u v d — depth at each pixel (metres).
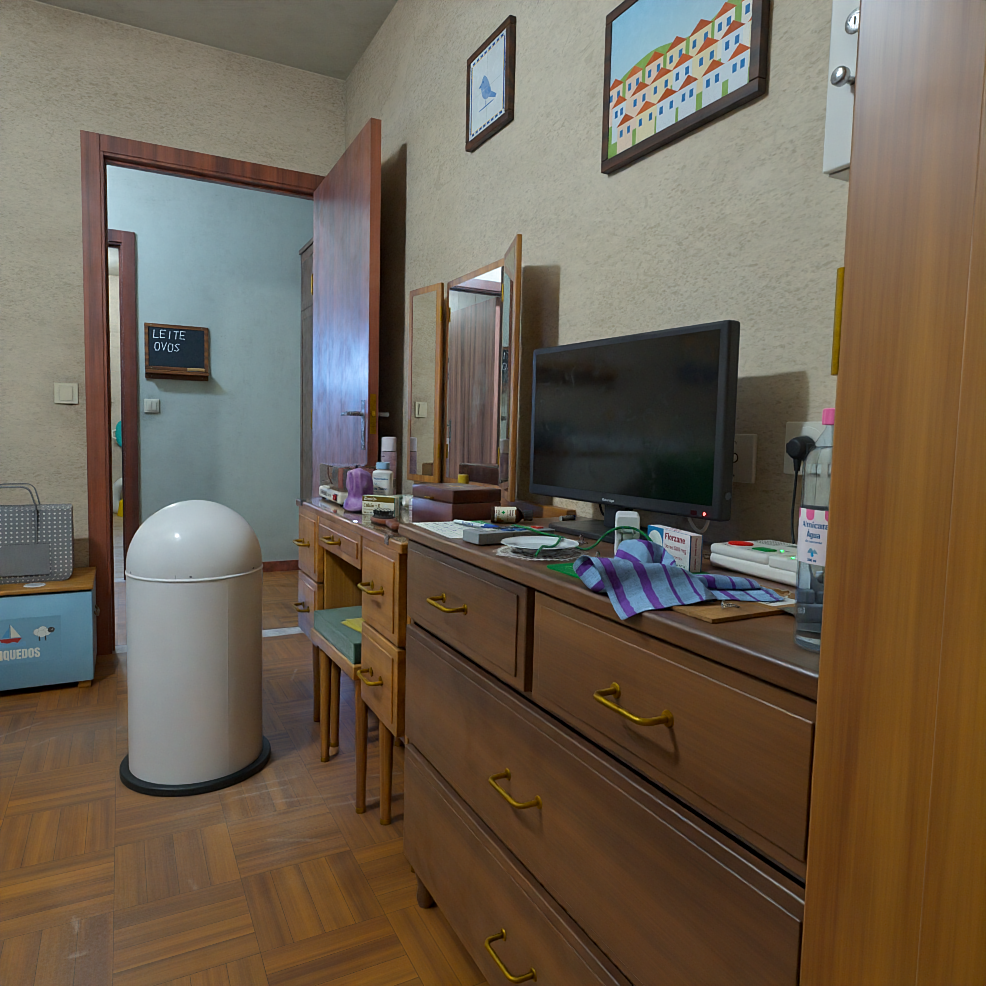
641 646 0.752
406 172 2.556
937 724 0.350
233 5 2.659
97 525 2.889
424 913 1.409
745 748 0.624
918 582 0.361
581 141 1.592
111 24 2.778
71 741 2.133
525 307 1.822
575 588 0.849
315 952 1.297
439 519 1.595
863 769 0.390
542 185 1.740
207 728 1.861
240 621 1.906
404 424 2.612
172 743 1.839
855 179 0.389
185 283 4.349
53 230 2.744
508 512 1.418
